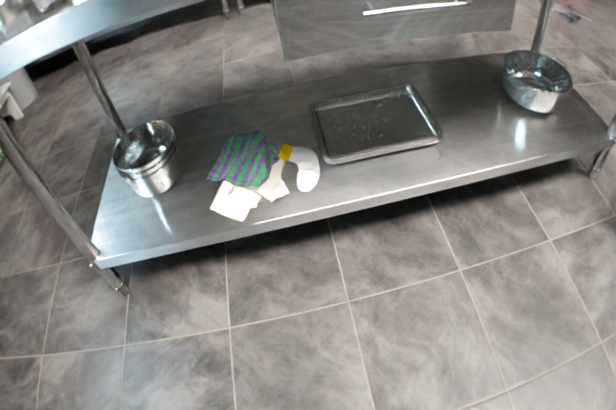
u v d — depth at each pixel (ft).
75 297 3.550
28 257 3.982
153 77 6.228
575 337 2.667
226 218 3.115
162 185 3.287
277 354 3.010
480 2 1.883
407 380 2.740
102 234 3.177
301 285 3.389
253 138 3.450
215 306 3.348
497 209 3.621
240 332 3.166
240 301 3.355
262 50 6.220
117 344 3.181
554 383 2.479
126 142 3.387
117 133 4.002
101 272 3.128
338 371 2.863
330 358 2.939
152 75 6.285
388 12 1.730
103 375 2.990
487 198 3.724
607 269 2.978
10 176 5.155
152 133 3.516
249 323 3.211
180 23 7.679
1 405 2.761
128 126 5.367
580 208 3.468
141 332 3.244
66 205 4.469
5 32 1.630
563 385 2.448
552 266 3.125
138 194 3.437
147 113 5.503
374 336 3.007
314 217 3.121
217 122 3.965
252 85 5.539
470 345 2.828
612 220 3.301
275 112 3.936
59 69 7.530
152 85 6.045
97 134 5.389
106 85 6.403
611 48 5.545
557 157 3.182
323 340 3.042
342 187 3.173
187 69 6.191
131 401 2.830
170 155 3.220
